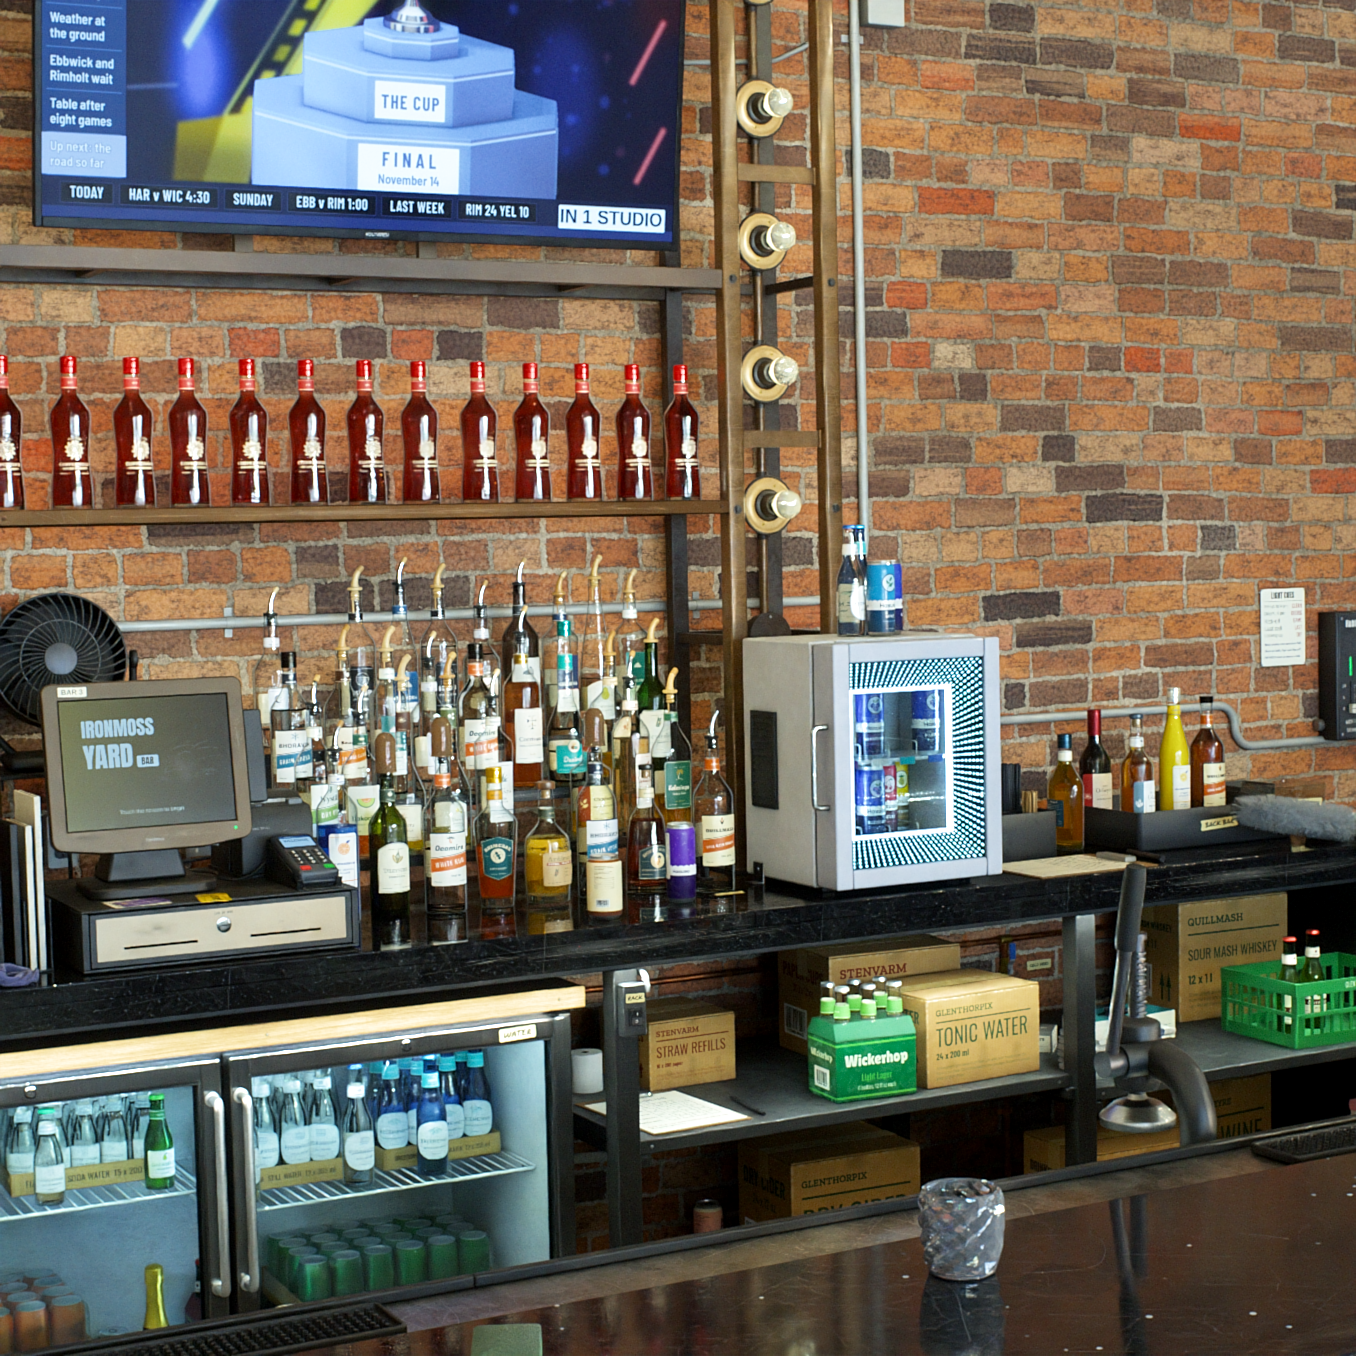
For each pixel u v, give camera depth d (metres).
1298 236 6.278
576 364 5.045
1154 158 6.042
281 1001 4.194
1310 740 6.335
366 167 4.705
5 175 4.696
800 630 5.379
